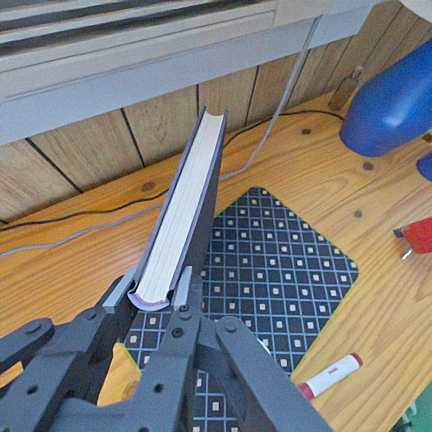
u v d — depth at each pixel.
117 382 0.268
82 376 0.064
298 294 0.325
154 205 0.381
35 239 0.349
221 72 0.350
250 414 0.058
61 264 0.332
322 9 0.253
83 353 0.065
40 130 0.275
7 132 0.257
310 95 0.576
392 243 0.376
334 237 0.376
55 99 0.256
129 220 0.373
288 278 0.336
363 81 0.675
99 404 0.257
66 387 0.056
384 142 0.416
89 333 0.074
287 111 0.532
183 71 0.314
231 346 0.068
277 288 0.328
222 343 0.070
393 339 0.305
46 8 0.139
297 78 0.491
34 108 0.252
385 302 0.328
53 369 0.056
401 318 0.318
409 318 0.319
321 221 0.390
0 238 0.347
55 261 0.334
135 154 0.412
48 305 0.304
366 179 0.441
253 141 0.477
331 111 0.540
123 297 0.095
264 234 0.370
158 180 0.415
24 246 0.335
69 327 0.076
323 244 0.366
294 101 0.558
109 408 0.053
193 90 0.365
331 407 0.266
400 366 0.290
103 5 0.178
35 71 0.160
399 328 0.312
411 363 0.292
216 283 0.327
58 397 0.052
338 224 0.388
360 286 0.338
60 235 0.354
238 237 0.365
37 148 0.306
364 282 0.341
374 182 0.438
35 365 0.057
